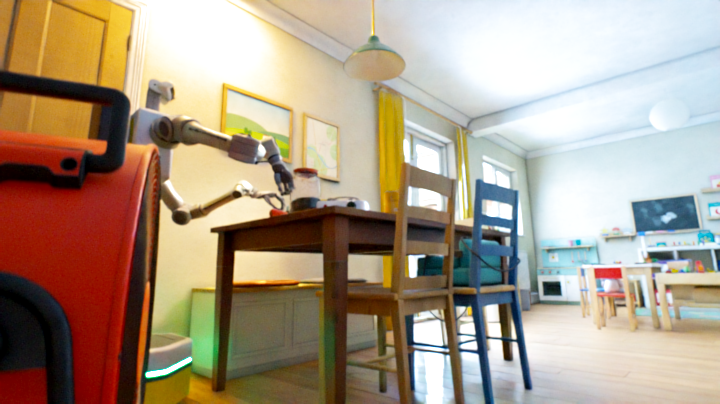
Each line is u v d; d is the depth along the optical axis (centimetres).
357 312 139.6
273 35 294.1
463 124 507.6
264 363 210.7
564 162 623.3
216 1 261.7
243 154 141.5
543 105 451.0
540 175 645.8
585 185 598.1
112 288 40.9
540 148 640.3
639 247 541.4
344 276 135.1
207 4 256.3
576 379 185.5
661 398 156.6
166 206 206.4
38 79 46.5
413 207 138.1
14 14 181.4
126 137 49.7
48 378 34.7
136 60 216.5
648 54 362.9
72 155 46.1
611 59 370.6
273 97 285.4
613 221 566.6
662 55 365.0
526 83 415.6
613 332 319.1
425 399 160.1
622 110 491.1
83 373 37.7
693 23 317.8
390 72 250.0
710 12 304.3
